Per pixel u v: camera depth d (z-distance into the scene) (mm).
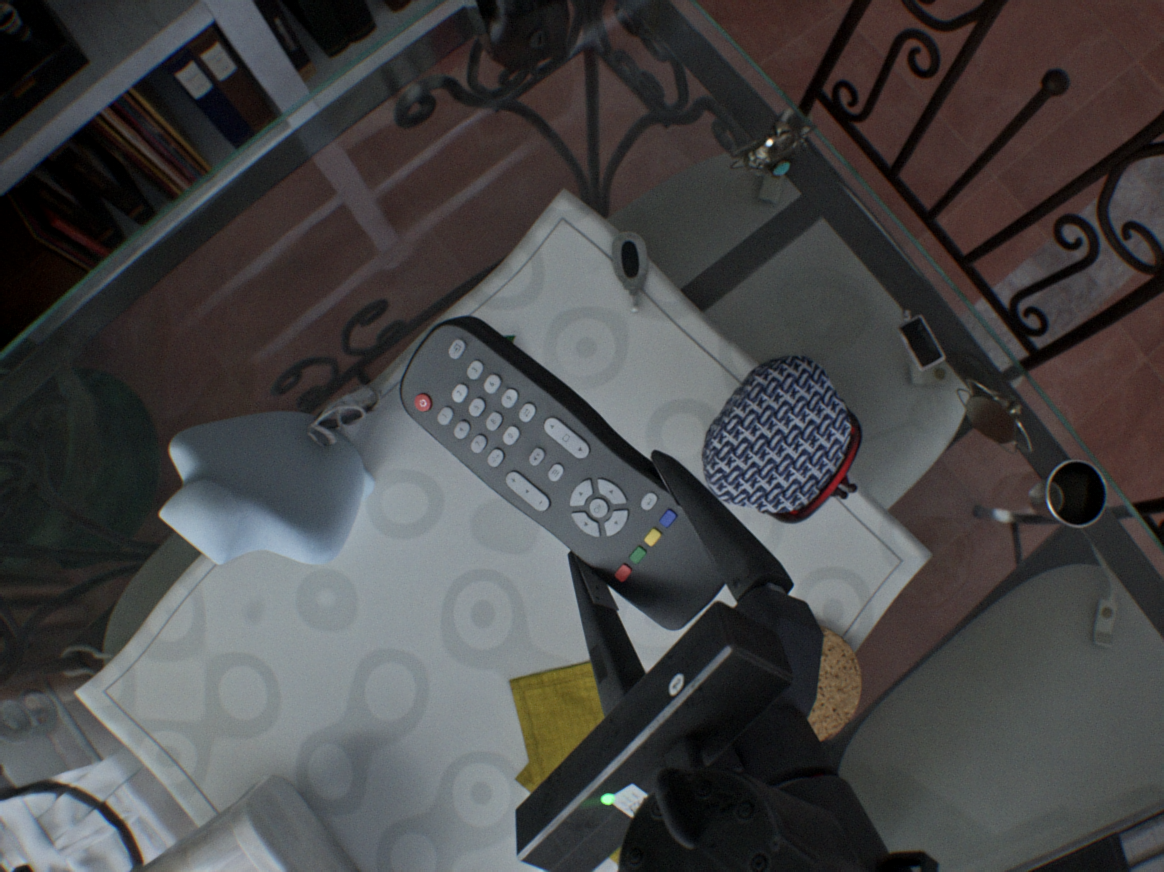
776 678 304
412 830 679
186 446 587
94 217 1289
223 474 571
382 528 705
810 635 381
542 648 696
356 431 713
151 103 1211
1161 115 621
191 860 579
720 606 314
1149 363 1489
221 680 691
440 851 678
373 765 685
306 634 696
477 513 707
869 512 707
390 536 704
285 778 683
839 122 989
